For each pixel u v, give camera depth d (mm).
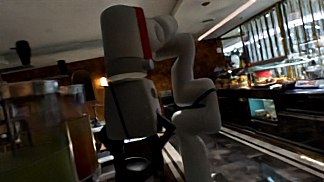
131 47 355
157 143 343
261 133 3598
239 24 4891
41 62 4854
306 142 2689
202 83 717
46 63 5076
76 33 4023
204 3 3098
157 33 428
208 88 702
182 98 741
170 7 3653
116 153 371
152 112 340
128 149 2203
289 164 2615
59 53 4565
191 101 737
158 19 566
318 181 2153
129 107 349
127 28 358
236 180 2490
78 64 5580
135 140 2227
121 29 354
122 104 354
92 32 4161
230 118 4609
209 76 6115
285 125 2996
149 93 348
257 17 4514
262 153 3094
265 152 3108
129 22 362
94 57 5548
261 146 3365
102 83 5544
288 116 2904
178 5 3086
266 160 2847
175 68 780
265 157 2943
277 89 2954
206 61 6110
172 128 339
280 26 3714
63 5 2773
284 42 3698
